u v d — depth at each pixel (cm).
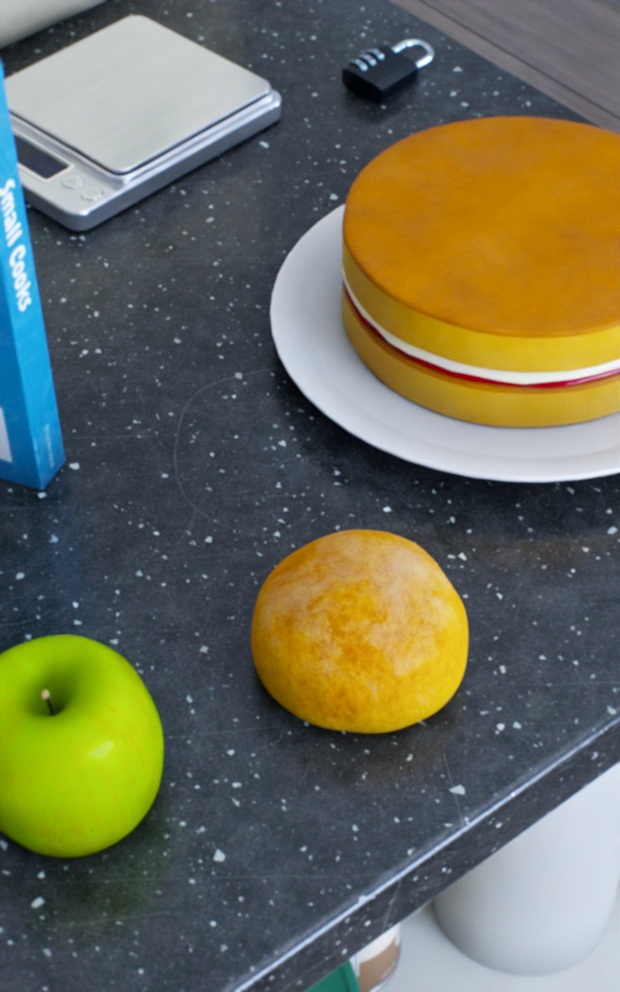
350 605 68.5
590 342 76.9
